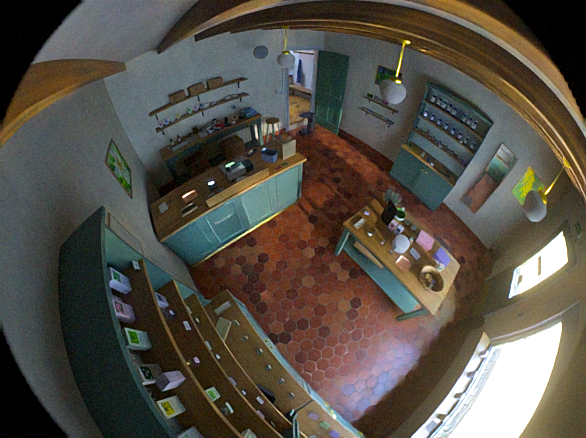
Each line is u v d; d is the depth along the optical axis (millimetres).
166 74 1885
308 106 5473
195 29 473
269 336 2068
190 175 3324
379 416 1391
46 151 286
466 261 2535
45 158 285
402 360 1812
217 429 357
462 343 1697
